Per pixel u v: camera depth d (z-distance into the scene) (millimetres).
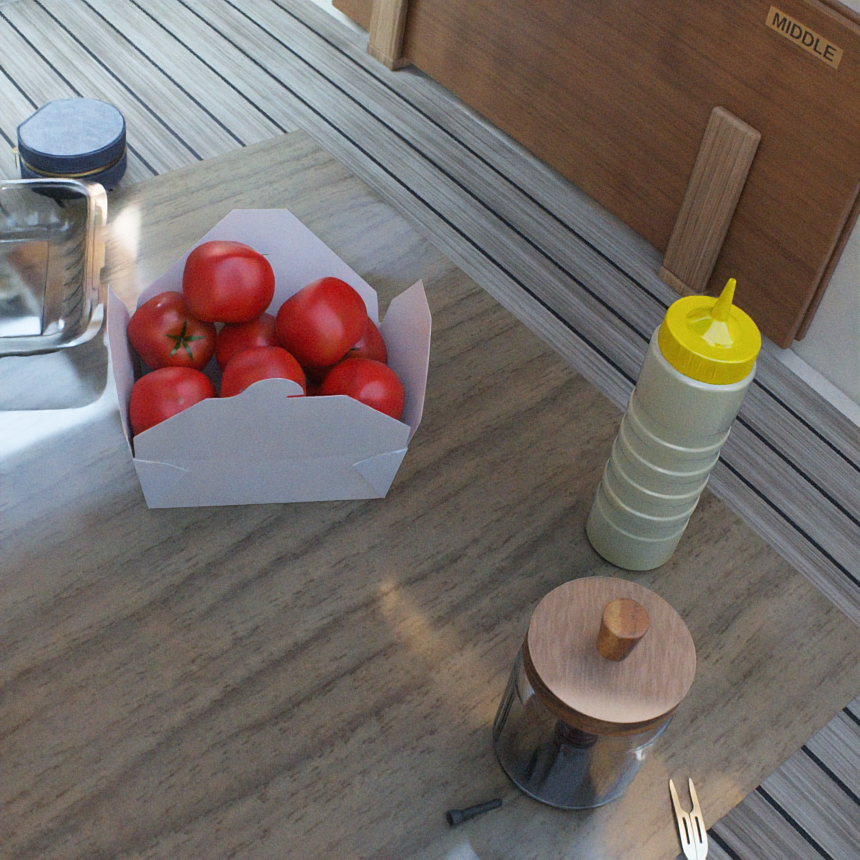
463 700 761
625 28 1025
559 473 910
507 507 880
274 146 1159
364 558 829
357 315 807
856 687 807
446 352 986
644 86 1036
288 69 1272
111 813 670
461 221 1119
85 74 1218
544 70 1128
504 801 715
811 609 852
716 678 799
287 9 1370
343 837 683
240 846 669
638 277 1099
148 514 828
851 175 901
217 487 822
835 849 719
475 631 800
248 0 1376
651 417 754
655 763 747
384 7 1259
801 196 949
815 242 957
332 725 735
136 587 784
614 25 1033
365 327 819
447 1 1197
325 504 857
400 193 1137
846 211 922
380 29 1280
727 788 740
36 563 784
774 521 911
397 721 744
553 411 956
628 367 1010
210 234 838
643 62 1025
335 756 720
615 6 1022
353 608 799
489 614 811
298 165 1141
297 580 808
